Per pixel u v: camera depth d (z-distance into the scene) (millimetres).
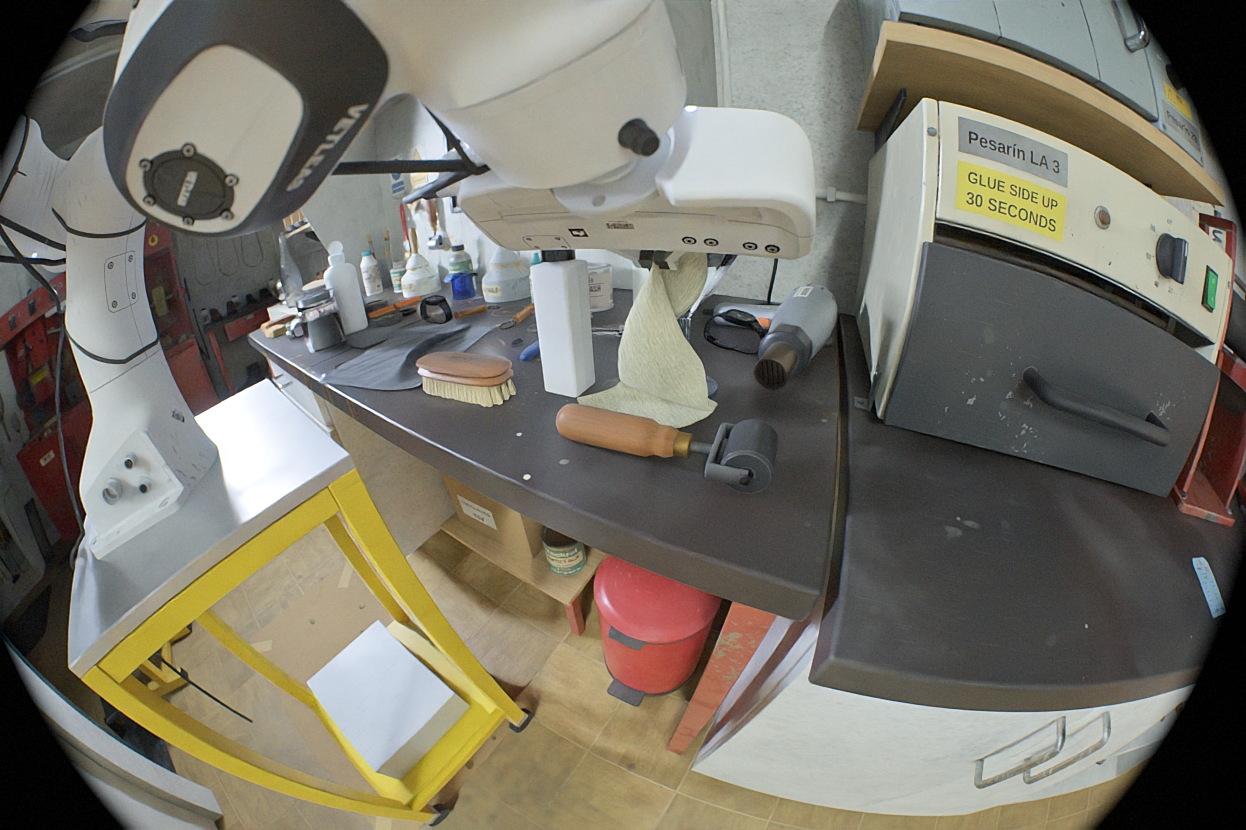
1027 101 141
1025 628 106
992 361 207
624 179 155
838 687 143
